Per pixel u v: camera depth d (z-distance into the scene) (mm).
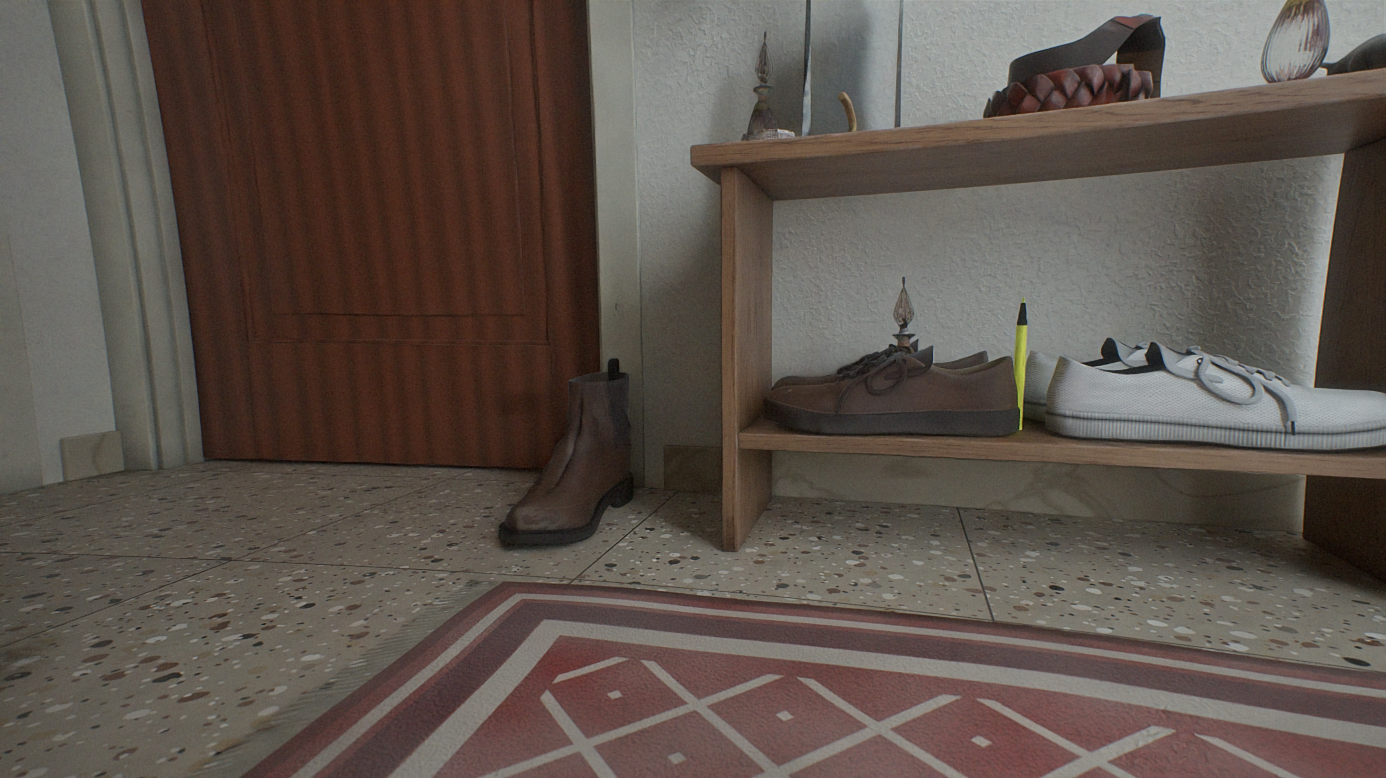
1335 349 885
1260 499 969
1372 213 837
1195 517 988
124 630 709
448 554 875
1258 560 863
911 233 1039
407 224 1309
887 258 1050
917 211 1034
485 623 656
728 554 854
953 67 1004
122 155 1340
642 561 834
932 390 814
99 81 1319
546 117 1219
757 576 785
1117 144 775
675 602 691
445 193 1284
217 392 1437
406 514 1052
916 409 820
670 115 1103
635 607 681
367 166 1313
